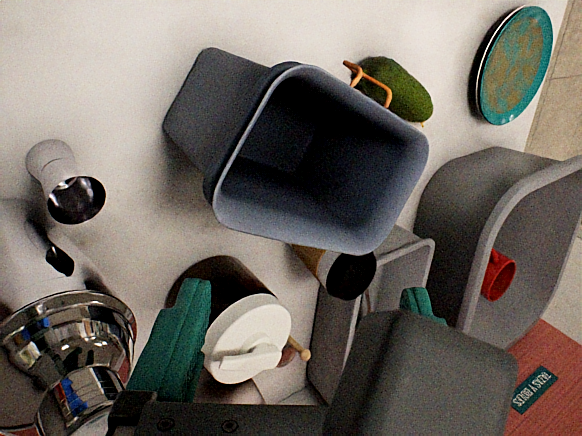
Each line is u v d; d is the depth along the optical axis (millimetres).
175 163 473
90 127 406
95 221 438
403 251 662
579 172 862
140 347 522
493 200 702
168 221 491
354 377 85
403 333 80
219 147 357
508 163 807
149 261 492
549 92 3048
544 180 722
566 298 1110
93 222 437
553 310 1064
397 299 771
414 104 616
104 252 455
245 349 484
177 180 481
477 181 742
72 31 371
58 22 362
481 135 853
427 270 728
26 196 390
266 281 619
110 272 466
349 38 565
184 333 192
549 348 948
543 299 963
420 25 640
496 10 744
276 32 496
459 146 816
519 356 916
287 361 627
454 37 698
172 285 522
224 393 542
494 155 842
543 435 768
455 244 736
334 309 673
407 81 591
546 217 934
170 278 517
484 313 934
